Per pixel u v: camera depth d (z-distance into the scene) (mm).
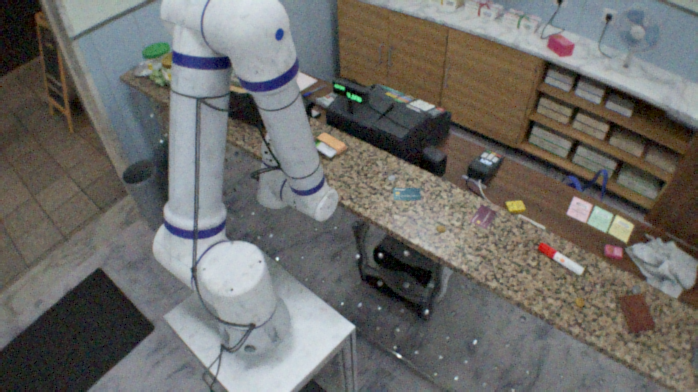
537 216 1502
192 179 968
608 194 2640
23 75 4110
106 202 2720
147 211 2385
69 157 3065
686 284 1231
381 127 1539
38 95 3767
